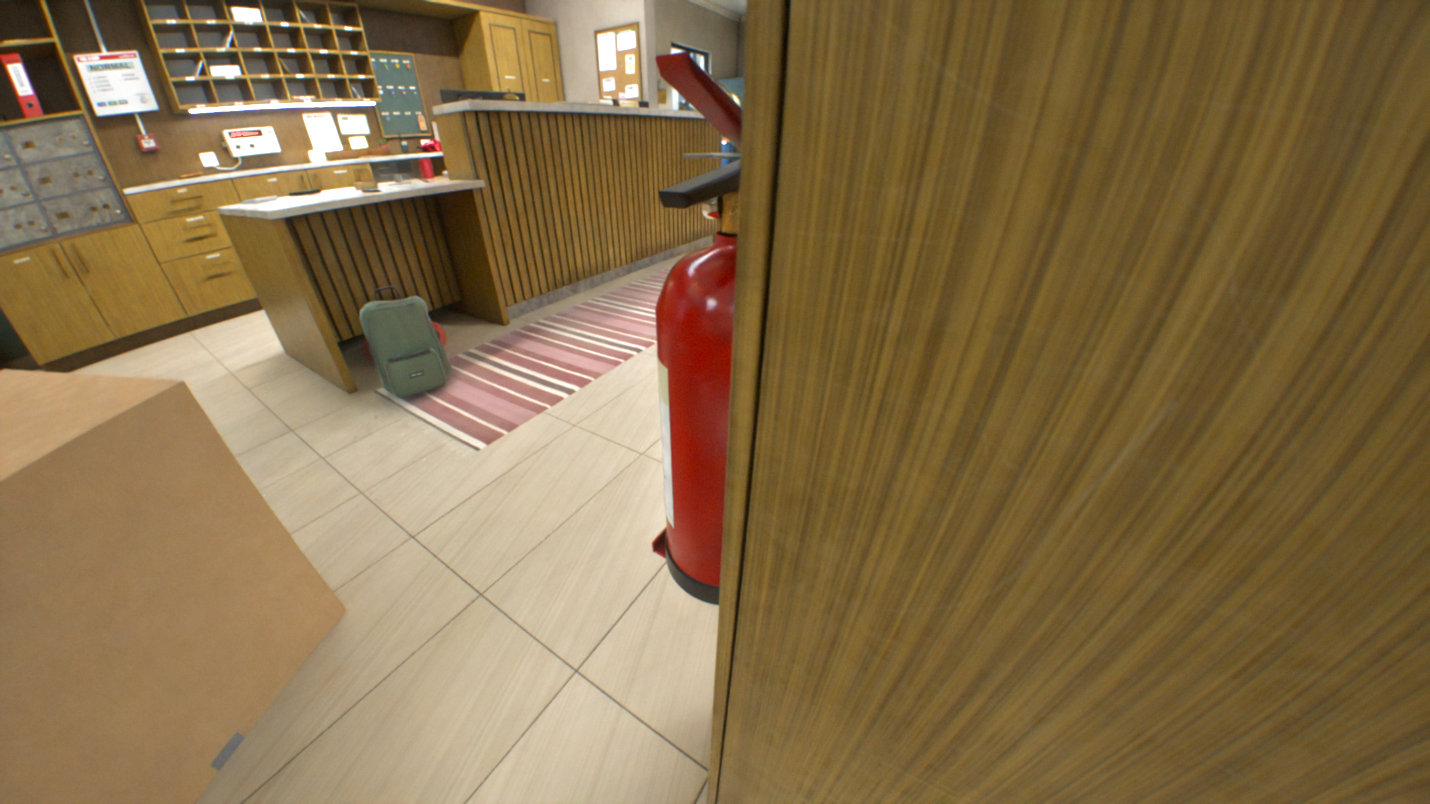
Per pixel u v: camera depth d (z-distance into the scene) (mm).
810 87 99
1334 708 87
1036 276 92
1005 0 73
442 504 1229
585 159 2536
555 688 803
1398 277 56
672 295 342
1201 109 65
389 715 756
